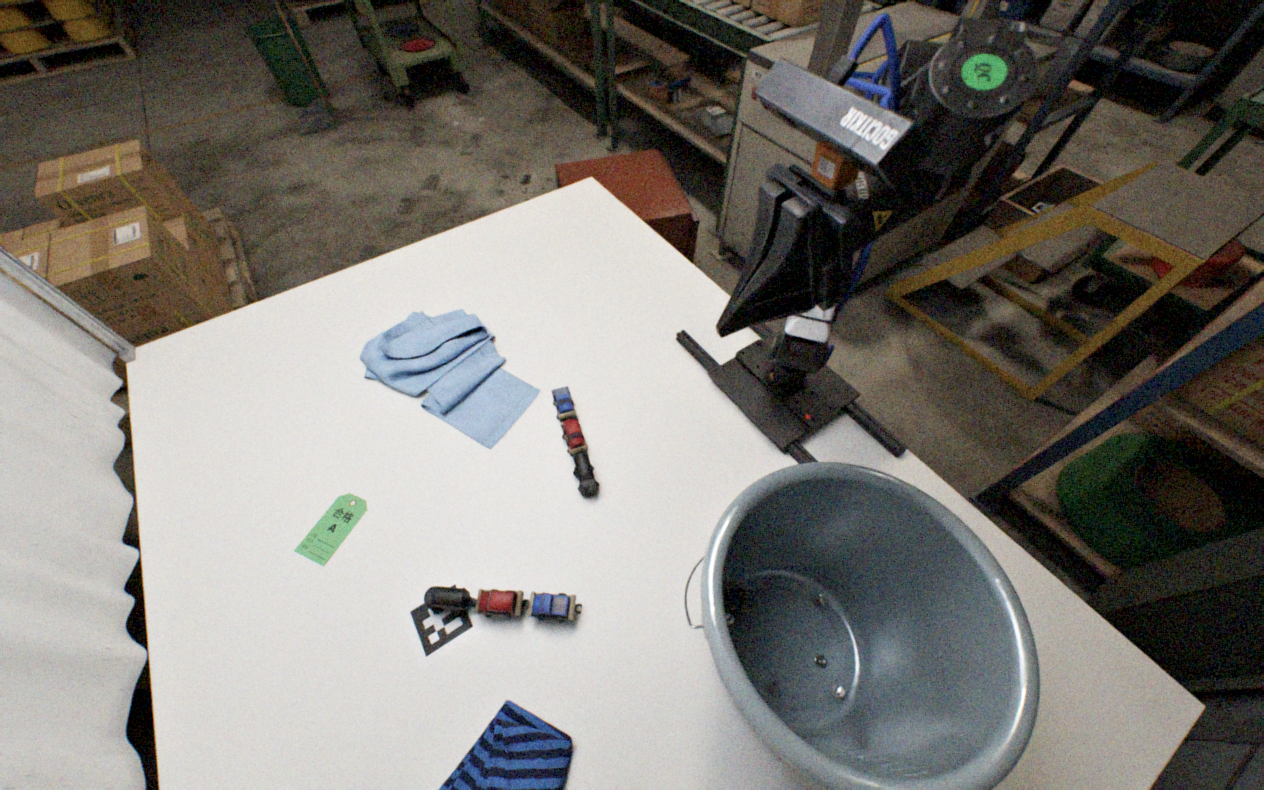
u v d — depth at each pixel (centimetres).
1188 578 97.7
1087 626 65.3
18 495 62.1
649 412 86.5
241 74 359.0
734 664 39.7
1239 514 125.4
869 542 56.2
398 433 84.7
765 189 33.6
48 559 61.2
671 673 62.8
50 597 58.9
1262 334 90.5
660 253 112.3
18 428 67.5
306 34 403.9
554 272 108.9
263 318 101.8
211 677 63.3
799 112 29.7
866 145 26.1
